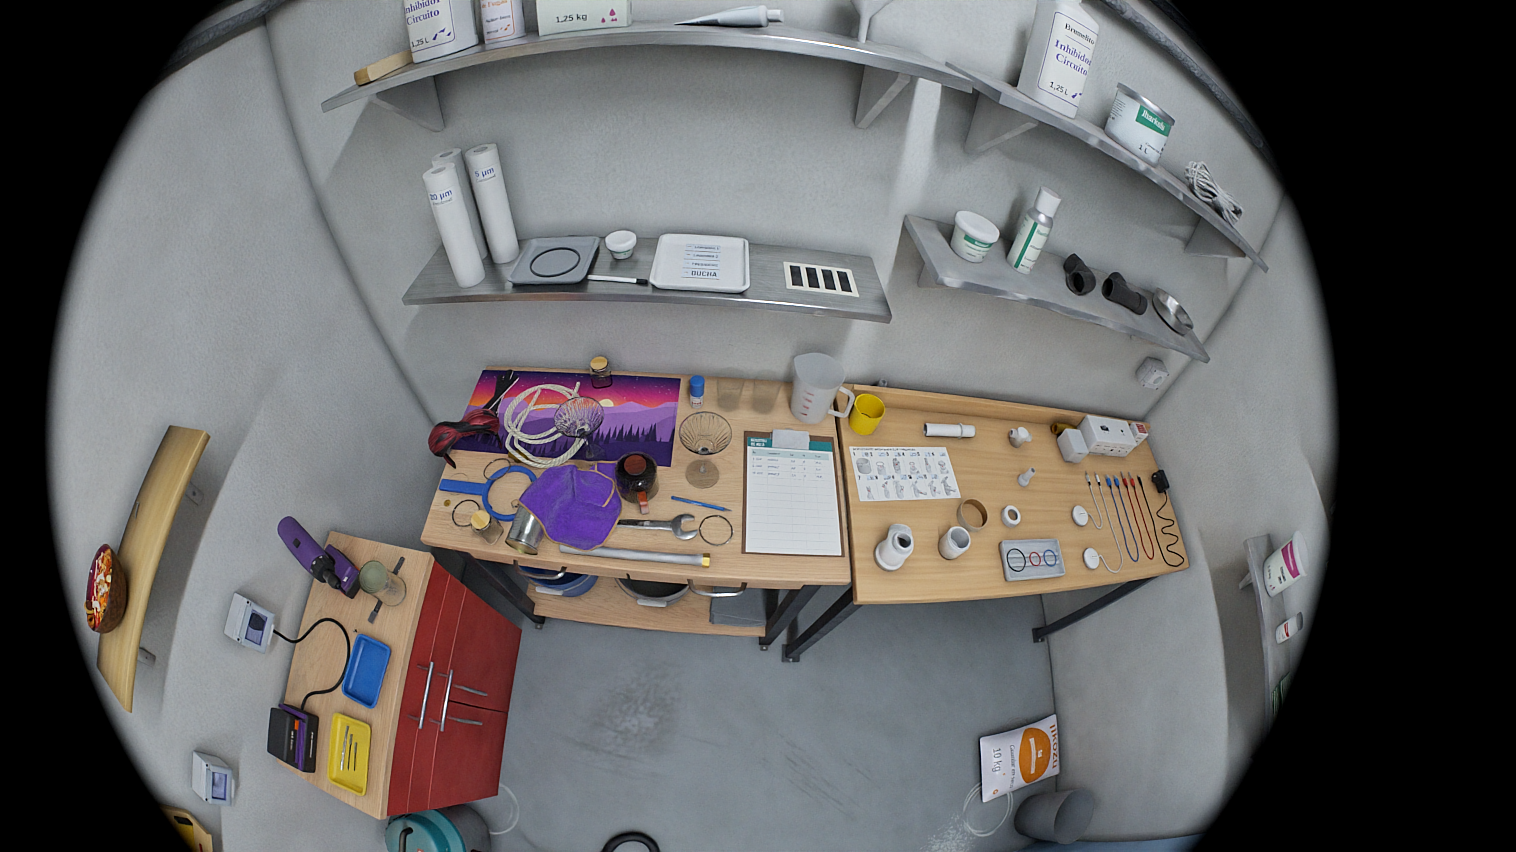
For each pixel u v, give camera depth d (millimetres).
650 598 1432
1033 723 1364
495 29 476
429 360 1283
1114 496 1034
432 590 999
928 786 1314
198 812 292
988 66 529
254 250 641
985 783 1244
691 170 805
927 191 773
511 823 1235
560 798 1317
